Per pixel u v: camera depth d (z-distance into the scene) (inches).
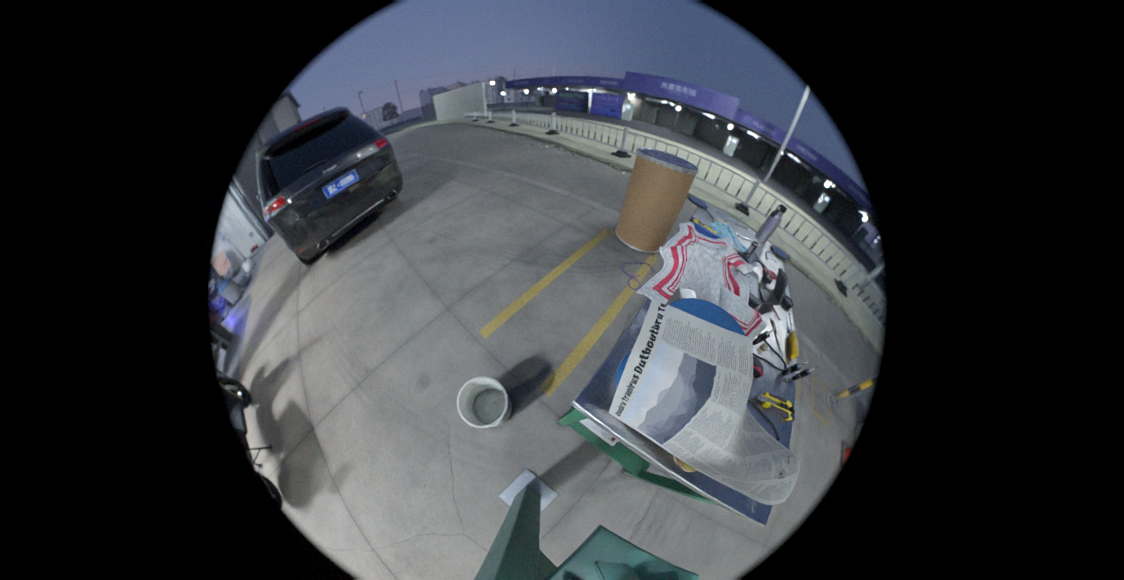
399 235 81.71
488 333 53.50
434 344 50.81
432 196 105.62
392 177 78.45
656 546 22.26
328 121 42.53
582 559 8.57
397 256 72.51
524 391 44.83
